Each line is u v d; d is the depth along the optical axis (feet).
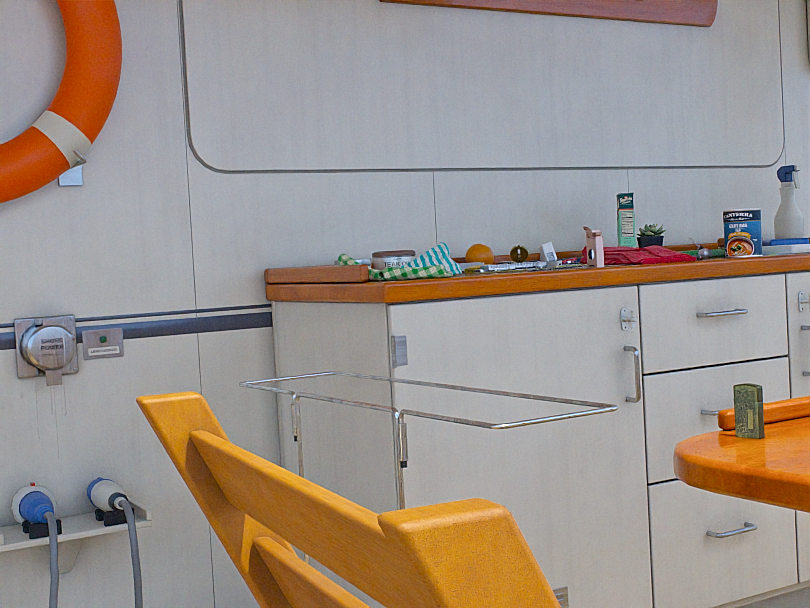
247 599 8.398
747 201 11.052
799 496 3.141
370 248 8.913
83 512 7.777
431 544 1.214
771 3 11.181
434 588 1.220
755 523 8.533
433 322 7.064
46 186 7.639
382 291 6.865
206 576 8.233
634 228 9.361
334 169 8.731
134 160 7.946
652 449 8.001
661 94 10.444
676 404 8.116
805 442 3.651
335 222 8.755
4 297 7.504
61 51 7.685
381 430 7.099
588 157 10.007
